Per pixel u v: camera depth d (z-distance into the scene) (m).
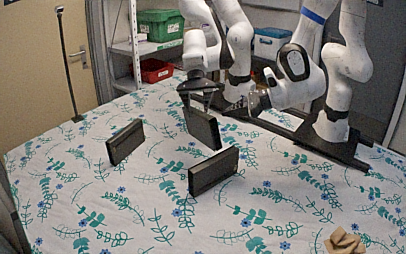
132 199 0.725
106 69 1.760
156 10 1.693
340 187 0.747
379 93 2.129
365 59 0.698
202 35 0.856
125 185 0.777
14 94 1.244
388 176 0.762
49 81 1.451
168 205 0.711
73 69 1.583
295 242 0.581
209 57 0.892
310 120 1.078
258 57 2.224
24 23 1.132
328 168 0.839
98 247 0.559
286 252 0.556
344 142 0.920
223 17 1.054
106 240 0.583
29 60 1.266
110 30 1.656
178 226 0.644
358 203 0.671
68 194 0.716
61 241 0.552
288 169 0.847
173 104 1.287
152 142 0.993
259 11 2.605
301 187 0.765
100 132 1.052
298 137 0.958
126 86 1.727
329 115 0.898
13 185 0.709
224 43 0.880
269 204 0.710
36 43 1.265
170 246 0.585
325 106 0.919
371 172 0.796
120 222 0.643
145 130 1.070
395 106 1.983
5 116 1.224
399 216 0.581
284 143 0.986
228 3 0.999
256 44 2.246
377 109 2.209
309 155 0.912
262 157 0.910
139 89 1.467
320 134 0.957
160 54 2.147
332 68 0.839
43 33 1.281
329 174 0.810
